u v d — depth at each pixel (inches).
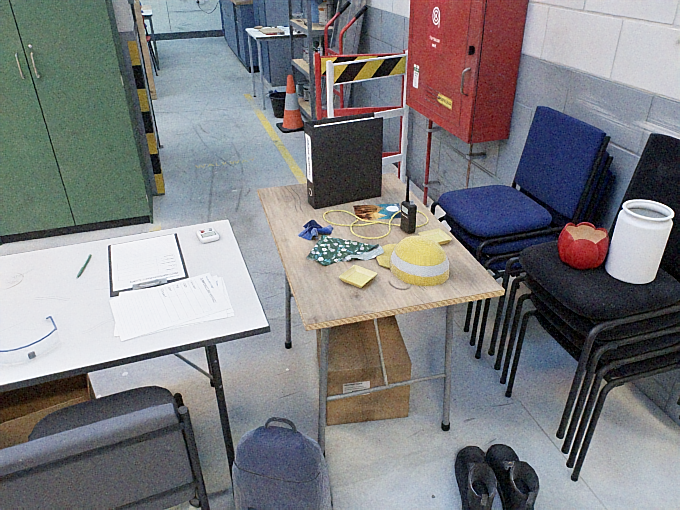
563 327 68.58
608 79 84.18
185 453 47.33
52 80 118.99
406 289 63.44
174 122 218.87
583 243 64.09
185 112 230.94
